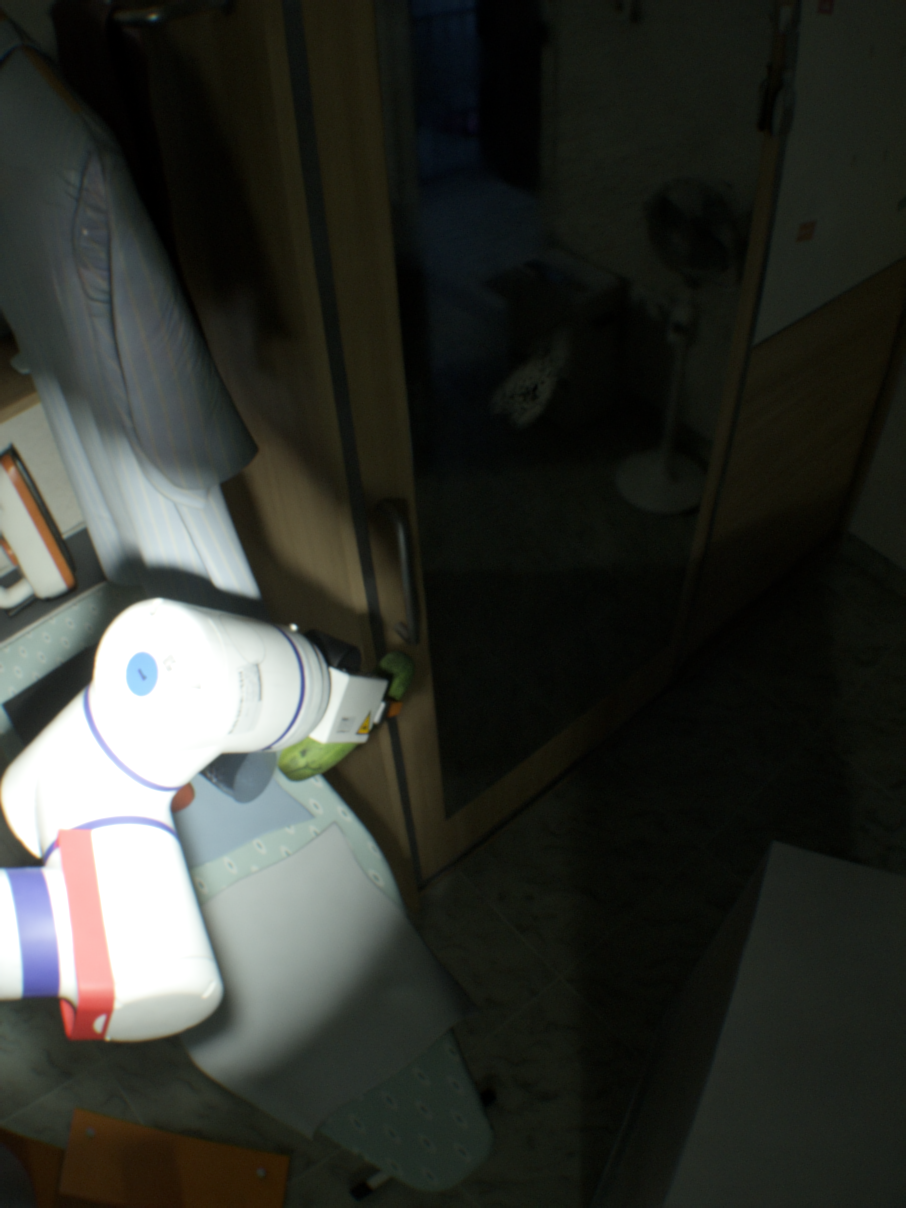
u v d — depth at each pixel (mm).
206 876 1003
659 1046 1458
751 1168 764
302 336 820
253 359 951
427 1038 870
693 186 1067
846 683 2202
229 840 1034
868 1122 779
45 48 948
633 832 1961
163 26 714
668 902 1842
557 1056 1628
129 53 661
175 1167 1454
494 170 843
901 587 2375
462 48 726
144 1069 1608
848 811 1956
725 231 1174
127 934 494
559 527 1329
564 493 1283
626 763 2082
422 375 952
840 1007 879
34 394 1061
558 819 1992
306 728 669
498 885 1890
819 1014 876
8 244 738
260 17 587
